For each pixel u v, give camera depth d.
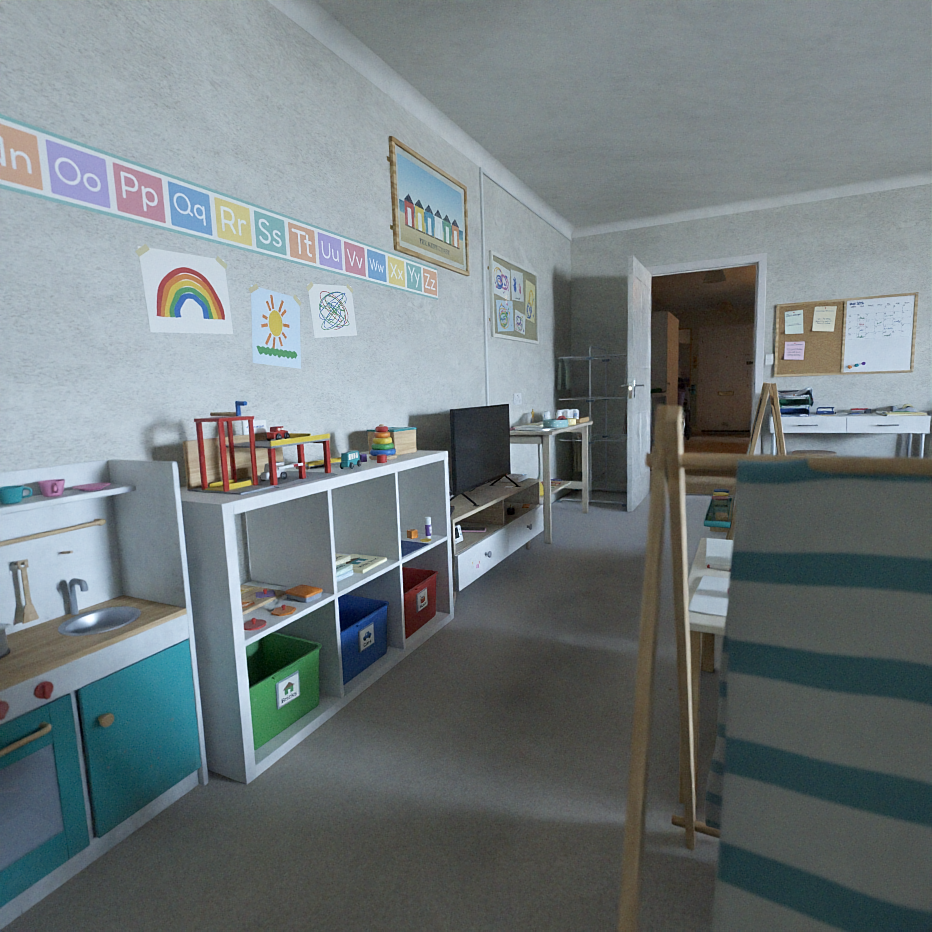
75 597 1.435
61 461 1.446
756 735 0.699
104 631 1.326
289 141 2.121
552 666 2.108
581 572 3.155
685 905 1.128
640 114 3.102
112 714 1.270
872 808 0.611
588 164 3.781
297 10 2.120
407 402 2.901
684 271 5.022
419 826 1.356
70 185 1.447
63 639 1.291
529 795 1.446
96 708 1.261
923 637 0.632
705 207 4.793
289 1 2.078
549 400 4.960
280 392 2.114
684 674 0.977
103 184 1.520
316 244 2.266
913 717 0.619
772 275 4.692
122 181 1.565
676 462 0.768
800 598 0.704
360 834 1.337
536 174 3.928
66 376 1.451
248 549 1.998
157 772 1.398
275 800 1.459
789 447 4.795
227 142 1.872
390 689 1.984
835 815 0.630
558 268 5.087
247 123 1.944
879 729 0.632
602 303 5.333
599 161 3.736
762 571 0.730
